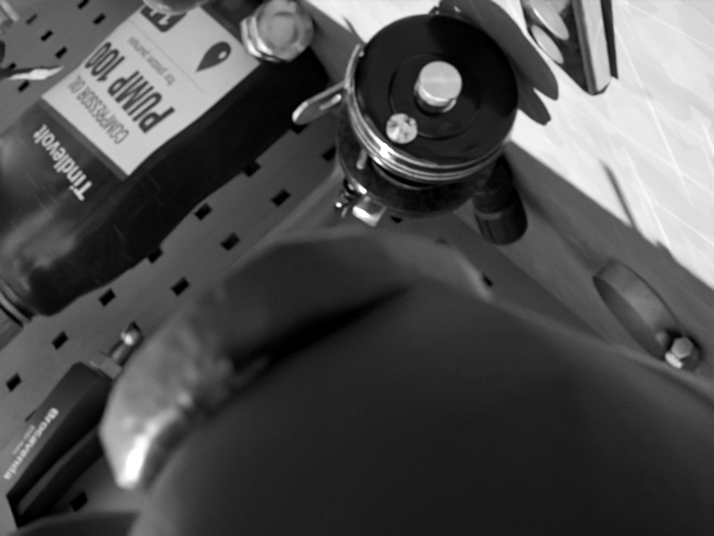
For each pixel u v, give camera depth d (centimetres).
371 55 38.3
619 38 30.4
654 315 44.8
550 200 48.2
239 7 67.7
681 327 45.4
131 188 65.4
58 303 67.1
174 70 67.0
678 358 44.5
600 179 40.6
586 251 49.3
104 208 65.0
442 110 37.7
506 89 38.4
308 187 74.2
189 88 65.9
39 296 66.0
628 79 31.9
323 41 62.7
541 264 58.4
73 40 97.0
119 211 65.4
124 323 74.7
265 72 65.8
